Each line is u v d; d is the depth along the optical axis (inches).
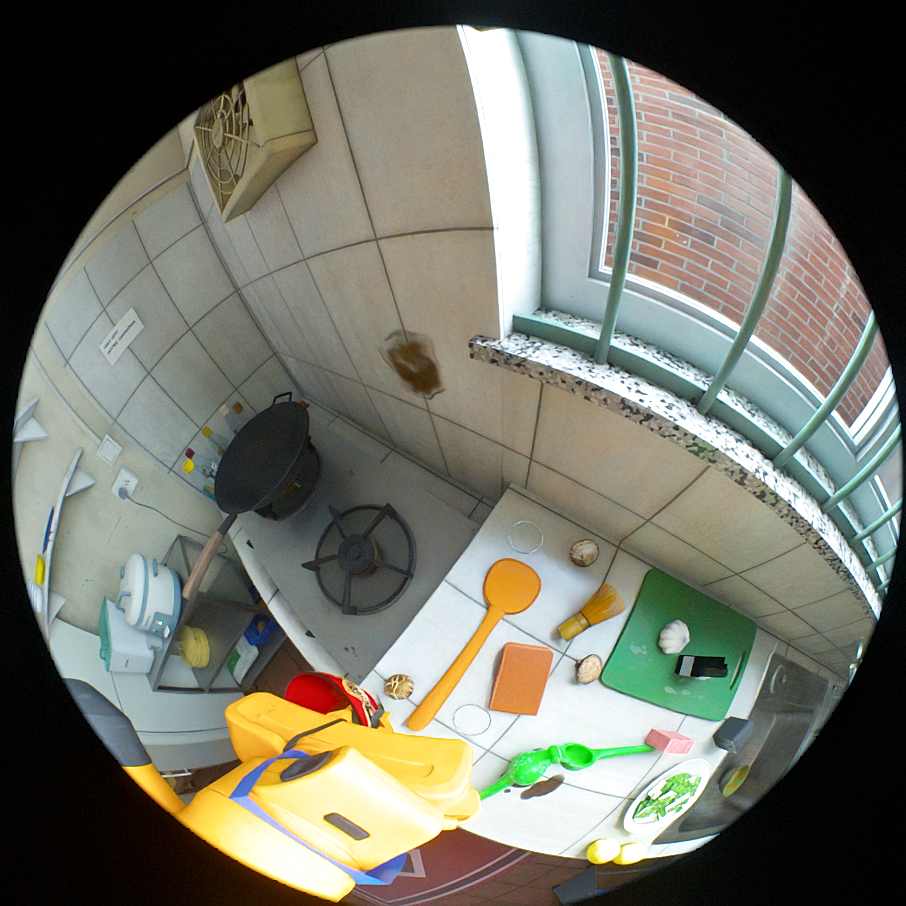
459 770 3.85
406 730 10.77
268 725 3.94
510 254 7.24
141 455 17.36
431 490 25.80
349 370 20.79
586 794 6.16
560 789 6.94
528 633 13.44
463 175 4.52
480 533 17.25
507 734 10.10
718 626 9.90
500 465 17.97
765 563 6.67
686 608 11.45
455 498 24.99
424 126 3.03
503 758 9.14
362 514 20.97
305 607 17.24
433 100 1.98
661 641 10.43
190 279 14.05
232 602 26.13
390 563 18.56
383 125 3.06
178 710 13.14
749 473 5.24
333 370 23.01
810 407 3.68
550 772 7.96
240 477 21.49
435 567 18.04
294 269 12.70
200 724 14.91
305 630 19.57
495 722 10.67
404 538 19.41
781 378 4.61
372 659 14.87
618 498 12.45
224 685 29.39
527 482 17.45
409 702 11.87
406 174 5.00
